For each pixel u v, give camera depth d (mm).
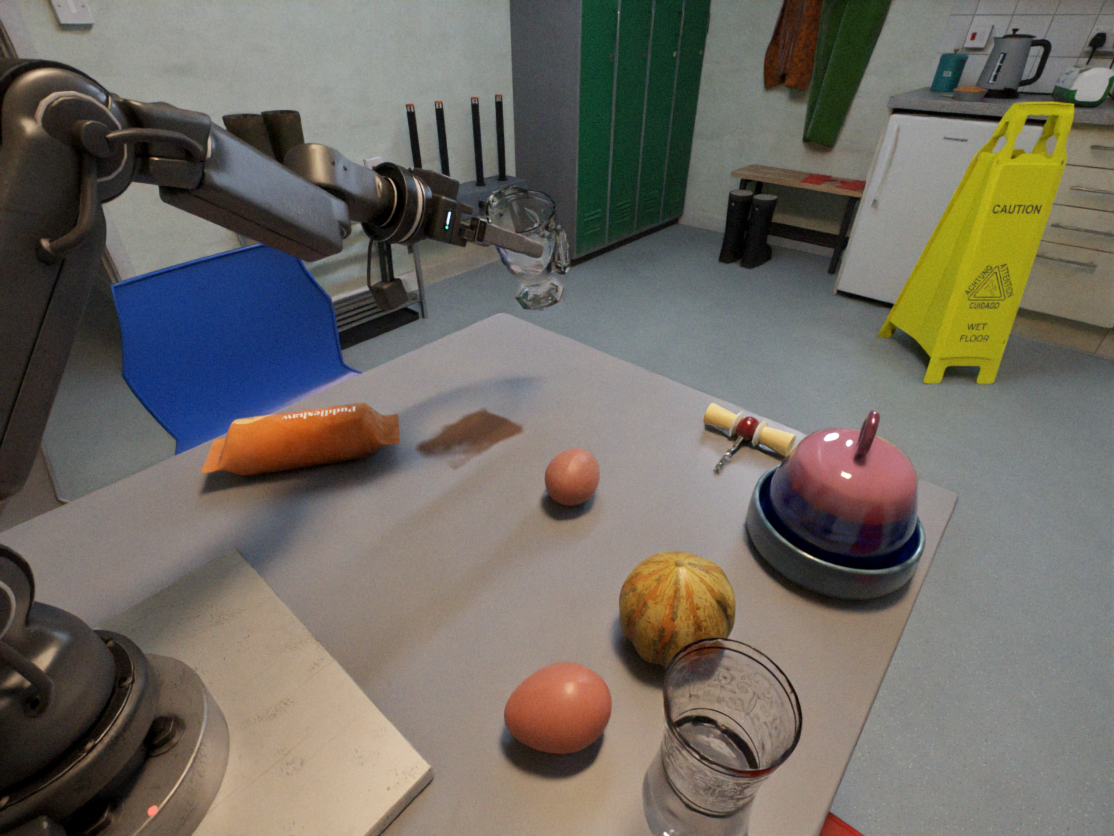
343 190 447
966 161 2339
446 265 3082
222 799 375
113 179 277
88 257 270
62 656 292
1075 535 1572
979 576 1455
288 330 1225
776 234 3319
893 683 1218
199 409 1112
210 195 335
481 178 2892
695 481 659
